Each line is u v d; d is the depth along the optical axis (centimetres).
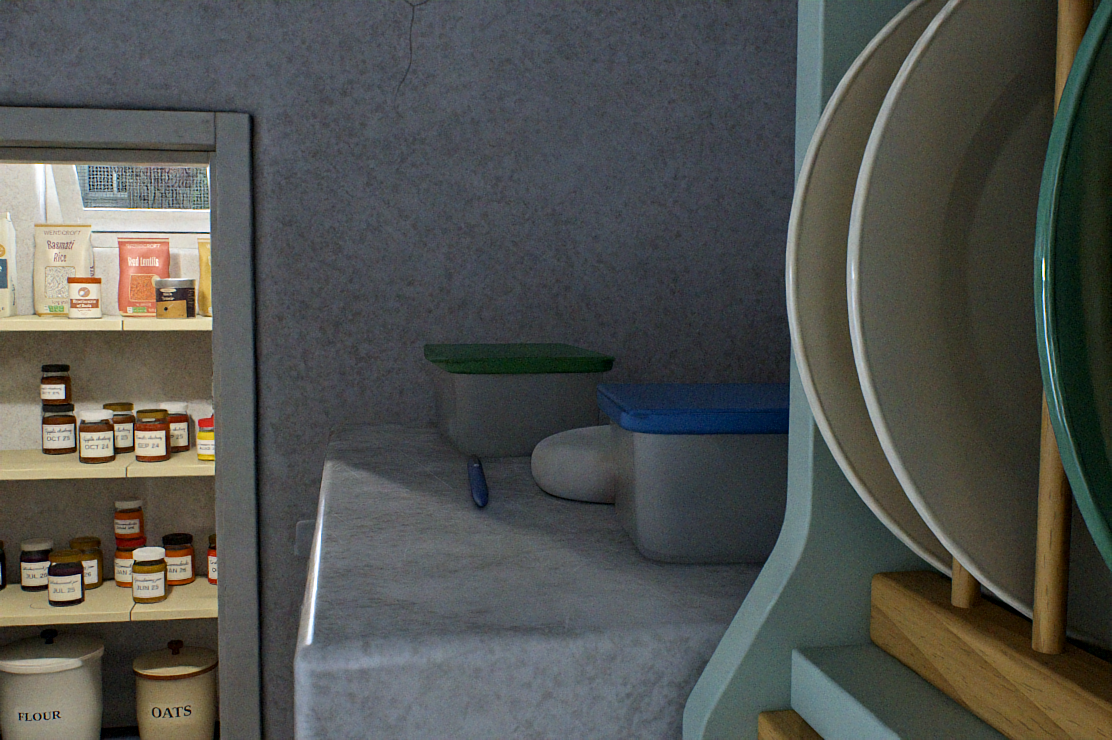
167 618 239.4
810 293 33.9
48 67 95.1
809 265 33.9
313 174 99.4
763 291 107.1
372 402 102.0
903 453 29.8
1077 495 21.7
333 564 49.4
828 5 35.6
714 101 104.8
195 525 266.4
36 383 257.7
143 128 96.5
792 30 105.5
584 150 103.2
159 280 236.7
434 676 39.2
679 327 106.1
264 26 97.7
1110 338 22.0
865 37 35.8
